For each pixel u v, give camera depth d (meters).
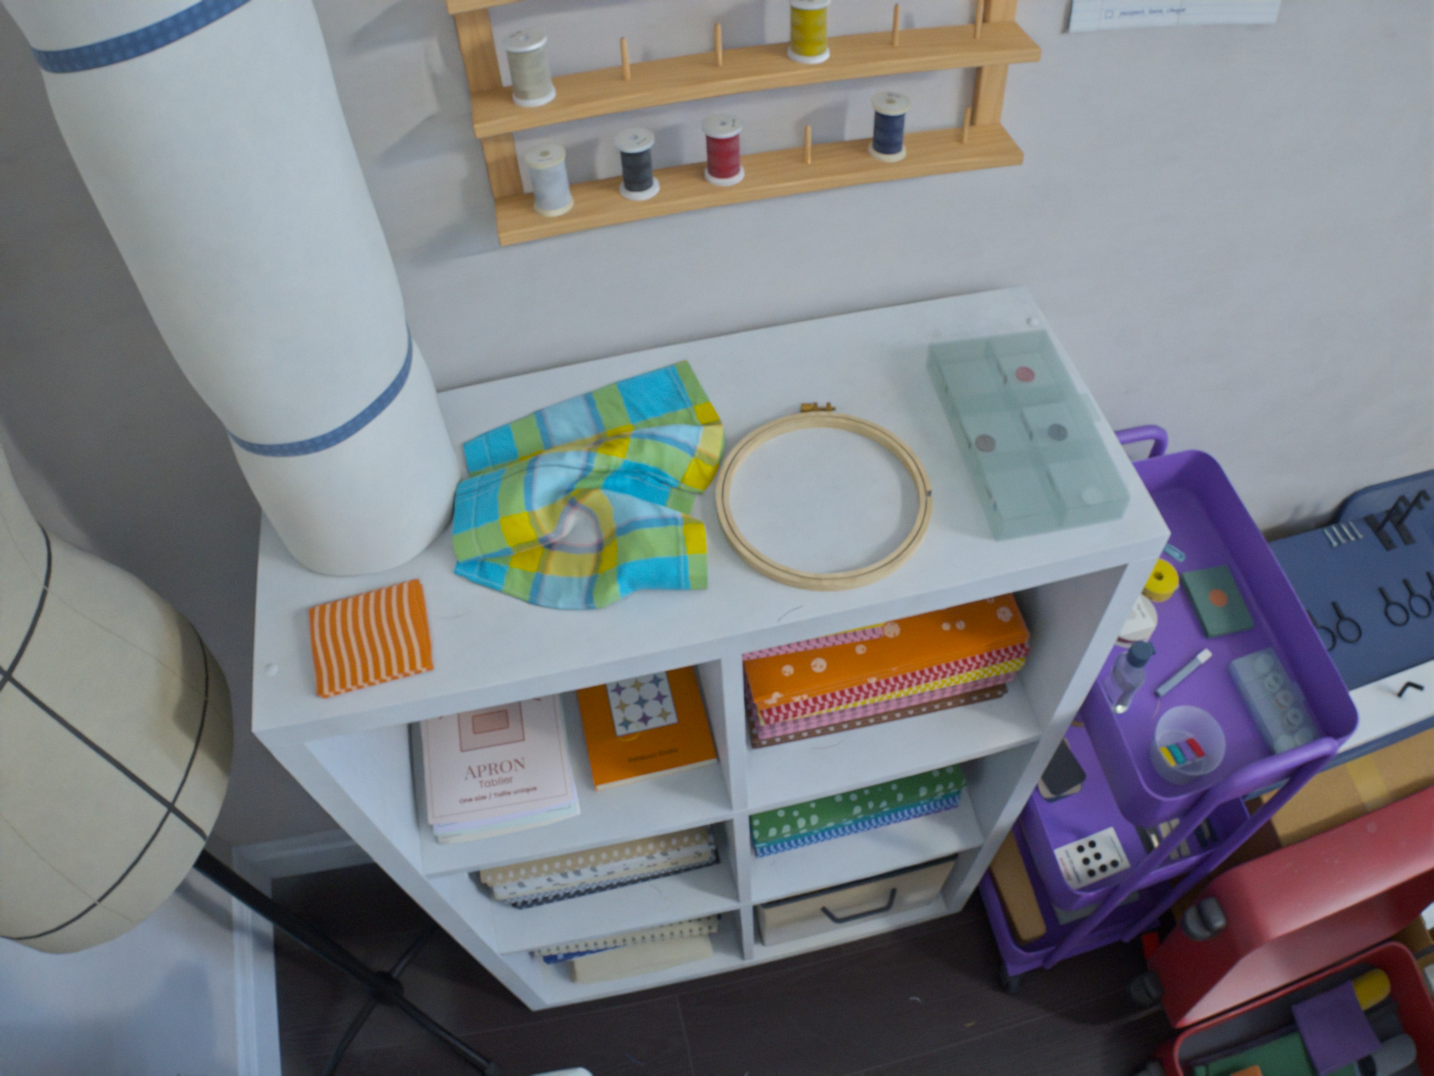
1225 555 1.174
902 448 0.825
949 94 0.784
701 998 1.556
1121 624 0.880
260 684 0.730
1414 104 0.864
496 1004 1.559
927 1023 1.511
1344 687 0.977
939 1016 1.516
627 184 0.746
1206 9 0.747
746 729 1.075
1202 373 1.148
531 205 0.754
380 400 0.681
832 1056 1.490
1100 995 1.511
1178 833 0.993
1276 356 1.152
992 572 0.759
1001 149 0.776
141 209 0.495
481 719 1.055
